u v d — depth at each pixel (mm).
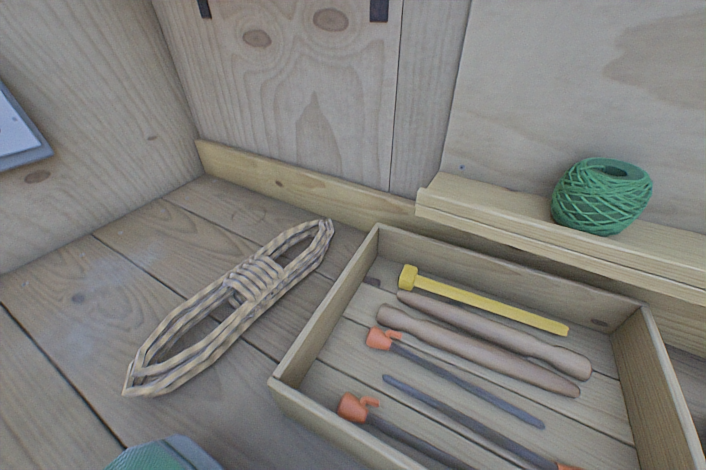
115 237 553
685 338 350
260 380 342
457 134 368
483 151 362
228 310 419
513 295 401
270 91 510
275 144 579
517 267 373
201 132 693
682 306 333
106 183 569
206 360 344
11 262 491
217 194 665
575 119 296
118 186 588
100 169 553
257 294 387
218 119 631
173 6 520
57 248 536
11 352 378
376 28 362
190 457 218
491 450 280
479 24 295
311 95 469
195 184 703
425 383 327
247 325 382
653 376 281
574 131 302
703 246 280
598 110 284
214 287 390
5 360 370
